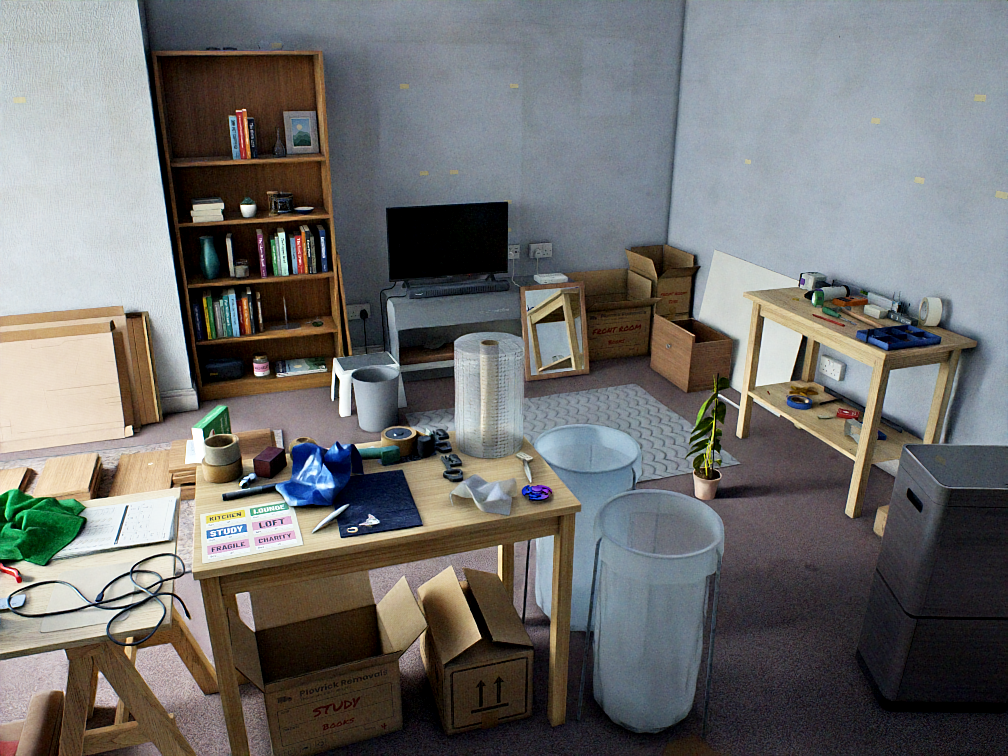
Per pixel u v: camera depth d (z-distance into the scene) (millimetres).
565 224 4919
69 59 3431
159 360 4034
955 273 3097
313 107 4175
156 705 1765
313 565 1747
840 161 3625
